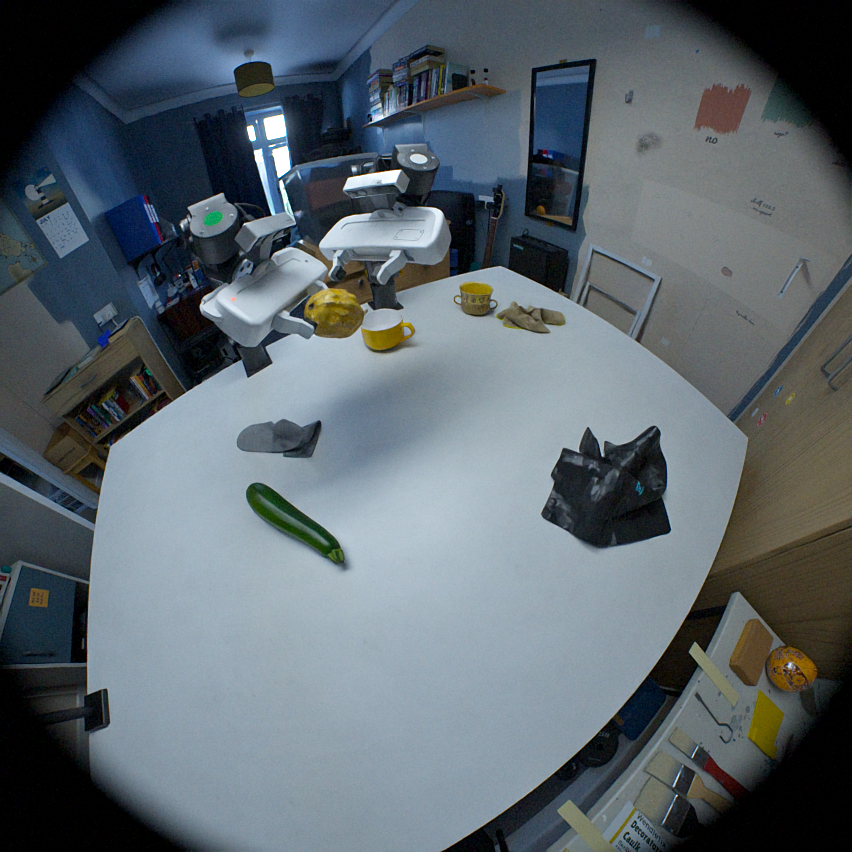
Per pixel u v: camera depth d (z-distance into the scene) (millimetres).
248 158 1685
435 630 297
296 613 306
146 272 1181
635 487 335
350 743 185
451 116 1080
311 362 653
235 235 222
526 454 465
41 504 372
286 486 441
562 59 464
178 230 1753
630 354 643
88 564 594
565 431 491
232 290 236
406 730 202
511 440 485
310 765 156
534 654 262
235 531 382
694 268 662
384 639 290
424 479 445
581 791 322
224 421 544
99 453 1207
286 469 463
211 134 1234
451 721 210
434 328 715
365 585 339
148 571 306
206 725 164
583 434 441
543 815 299
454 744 187
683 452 434
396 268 325
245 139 1513
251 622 288
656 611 262
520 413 523
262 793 117
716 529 317
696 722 147
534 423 506
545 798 350
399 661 269
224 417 553
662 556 315
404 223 317
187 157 1302
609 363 616
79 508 1013
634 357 635
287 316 278
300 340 724
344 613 312
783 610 181
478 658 268
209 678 214
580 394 549
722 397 770
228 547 362
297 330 296
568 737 173
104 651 184
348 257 360
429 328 716
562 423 503
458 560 360
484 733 195
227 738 159
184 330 1478
